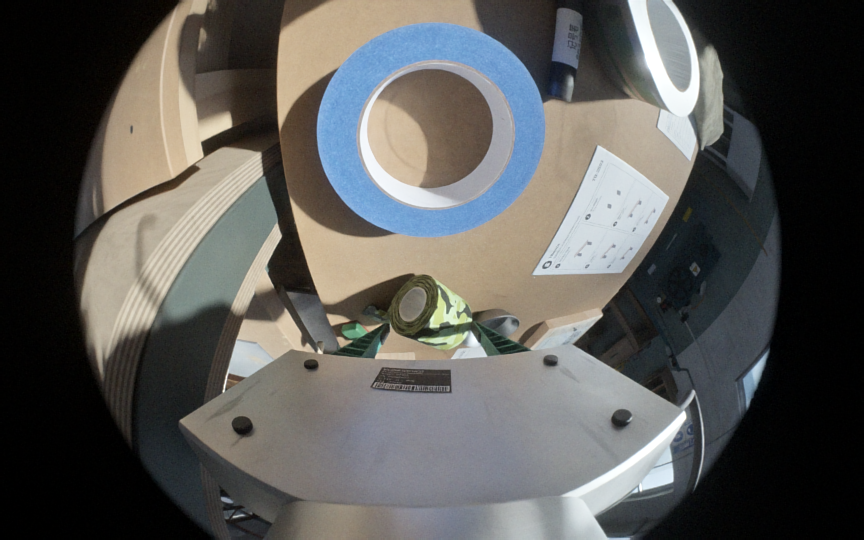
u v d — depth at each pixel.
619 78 0.073
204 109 0.077
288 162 0.112
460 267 0.197
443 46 0.064
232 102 0.108
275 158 0.141
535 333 0.334
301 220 0.142
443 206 0.122
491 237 0.177
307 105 0.092
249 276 0.118
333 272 0.181
